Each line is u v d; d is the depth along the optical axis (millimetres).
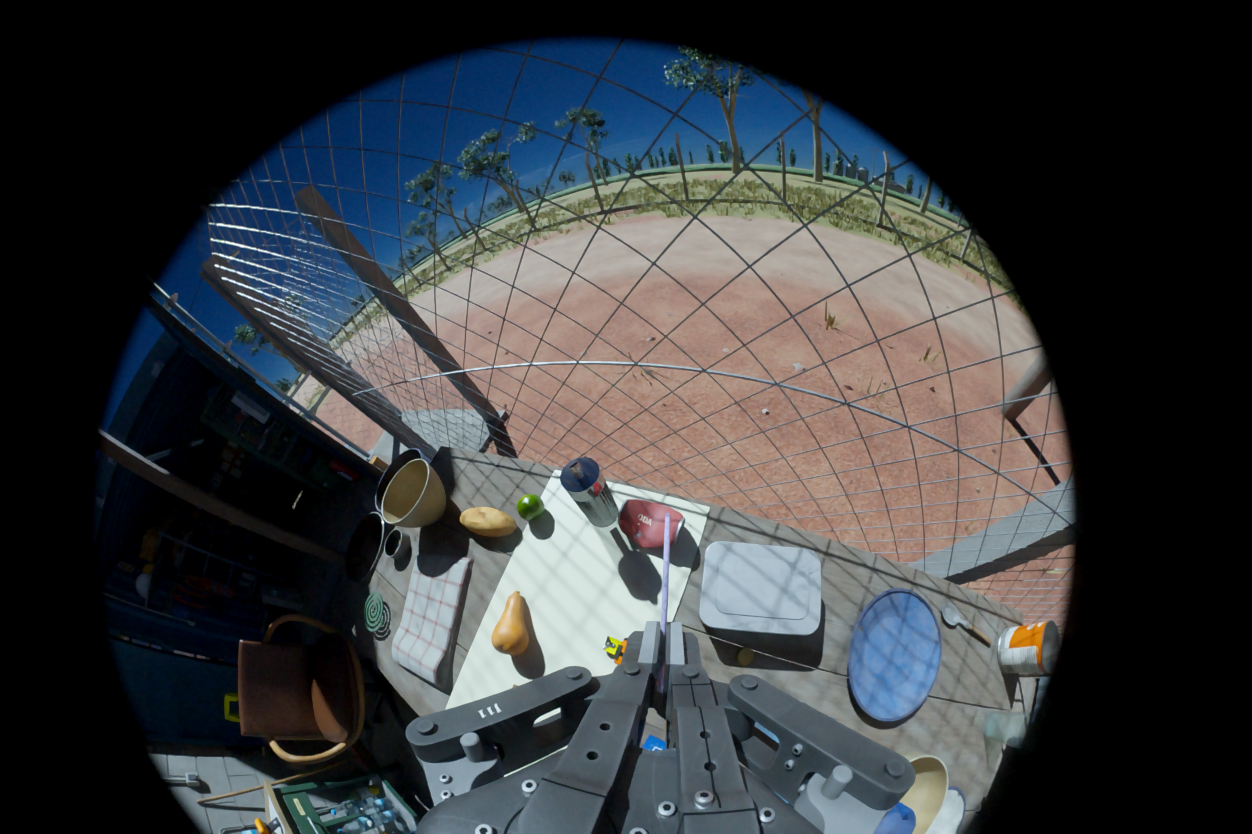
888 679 241
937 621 216
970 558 270
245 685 604
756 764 51
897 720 205
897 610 271
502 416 1972
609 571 479
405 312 1079
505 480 645
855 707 252
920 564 470
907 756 127
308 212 369
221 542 2216
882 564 315
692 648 99
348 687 863
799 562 323
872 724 225
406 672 531
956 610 208
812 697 291
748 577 342
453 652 514
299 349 703
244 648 684
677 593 428
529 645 471
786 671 324
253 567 2126
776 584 324
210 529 1768
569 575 500
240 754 1801
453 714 61
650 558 465
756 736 61
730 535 436
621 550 487
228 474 3185
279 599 1860
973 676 145
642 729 75
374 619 596
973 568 256
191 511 1907
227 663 1052
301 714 793
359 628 638
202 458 2497
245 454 3489
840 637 308
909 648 241
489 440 1938
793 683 312
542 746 69
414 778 1079
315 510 2804
